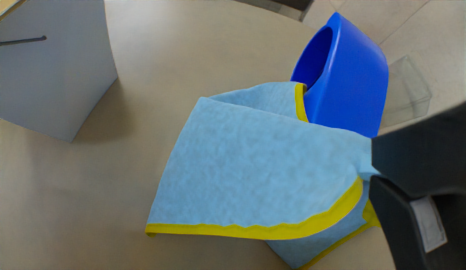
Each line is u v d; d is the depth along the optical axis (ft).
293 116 0.347
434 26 0.617
